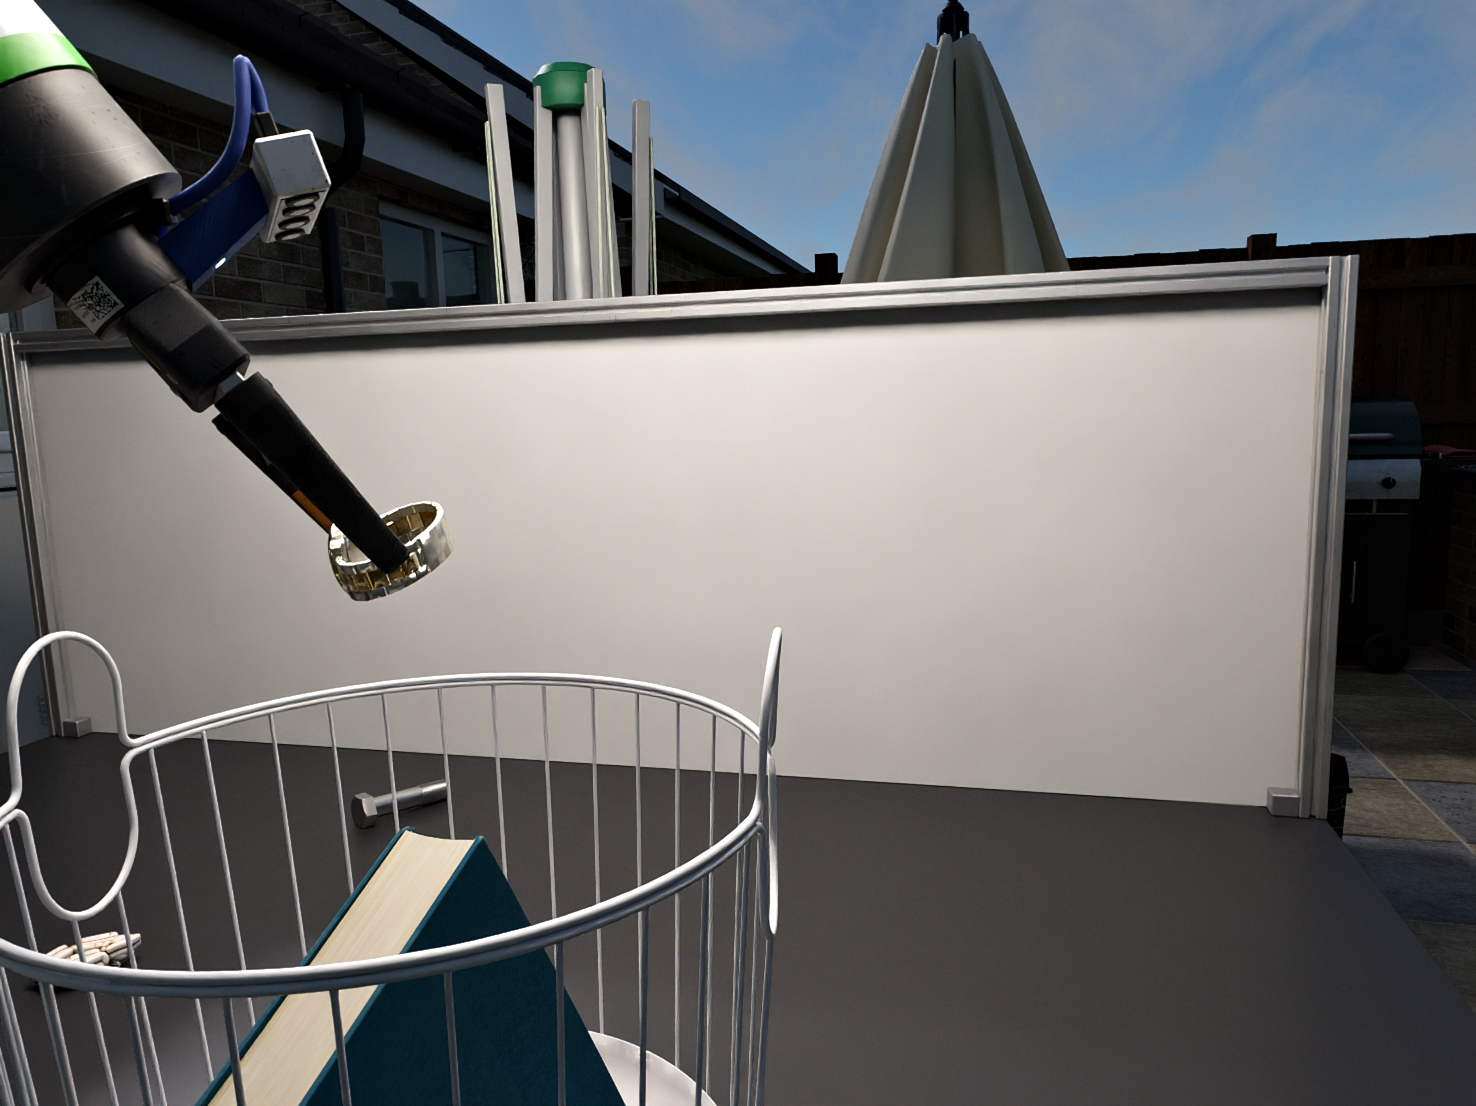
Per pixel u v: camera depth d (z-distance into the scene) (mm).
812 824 1244
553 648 1463
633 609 1424
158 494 1593
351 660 1551
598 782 1403
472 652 1497
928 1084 768
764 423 1339
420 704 1532
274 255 3678
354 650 1547
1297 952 932
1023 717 1312
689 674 1418
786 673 1382
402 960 360
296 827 1281
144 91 3059
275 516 1546
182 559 1600
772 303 1284
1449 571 4669
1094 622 1273
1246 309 1179
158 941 1012
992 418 1267
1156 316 1203
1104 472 1244
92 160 407
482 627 1487
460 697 1513
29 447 1612
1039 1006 862
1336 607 1175
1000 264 2857
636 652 1432
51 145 399
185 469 1573
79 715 1698
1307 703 1198
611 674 1447
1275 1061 783
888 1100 752
